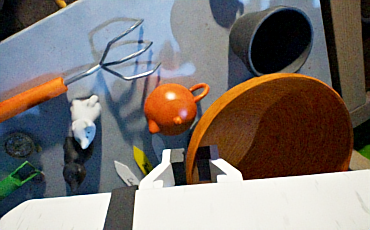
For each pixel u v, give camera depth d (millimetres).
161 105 437
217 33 473
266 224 117
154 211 131
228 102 157
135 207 135
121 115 489
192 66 486
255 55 496
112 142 507
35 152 475
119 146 515
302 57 429
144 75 435
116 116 487
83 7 400
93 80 449
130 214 126
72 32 410
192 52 475
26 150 453
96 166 520
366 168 575
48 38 405
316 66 560
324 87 171
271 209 123
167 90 444
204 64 491
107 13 412
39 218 139
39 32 398
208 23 461
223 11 459
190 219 124
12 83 417
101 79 452
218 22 465
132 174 548
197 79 499
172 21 443
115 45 435
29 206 147
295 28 430
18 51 401
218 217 123
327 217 115
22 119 445
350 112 717
